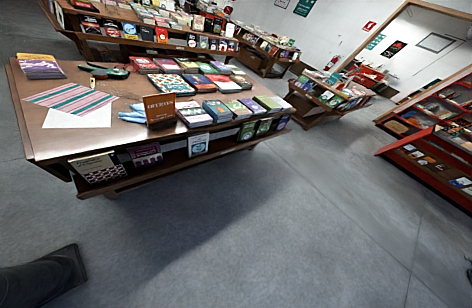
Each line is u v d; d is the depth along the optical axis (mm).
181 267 1060
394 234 1801
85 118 700
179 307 933
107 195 1104
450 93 3213
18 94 685
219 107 957
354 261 1442
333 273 1317
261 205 1558
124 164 829
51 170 644
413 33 6126
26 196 1078
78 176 725
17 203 1040
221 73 1448
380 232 1762
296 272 1241
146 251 1064
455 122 3315
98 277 921
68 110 701
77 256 926
